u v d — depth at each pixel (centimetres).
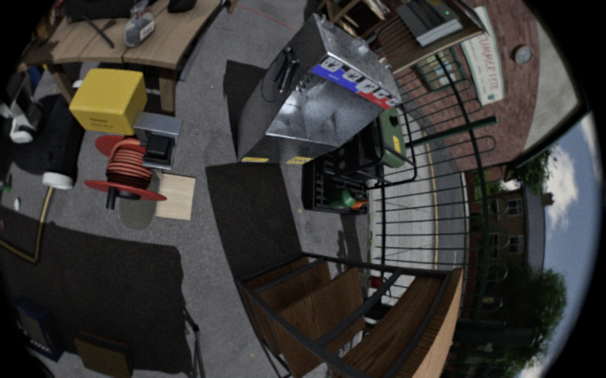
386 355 28.6
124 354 42.8
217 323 85.8
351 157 106.3
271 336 77.2
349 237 152.4
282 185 123.0
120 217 61.5
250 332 95.0
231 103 109.5
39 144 26.2
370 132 101.1
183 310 77.3
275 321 53.5
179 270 81.0
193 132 94.4
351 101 87.2
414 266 227.6
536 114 127.7
